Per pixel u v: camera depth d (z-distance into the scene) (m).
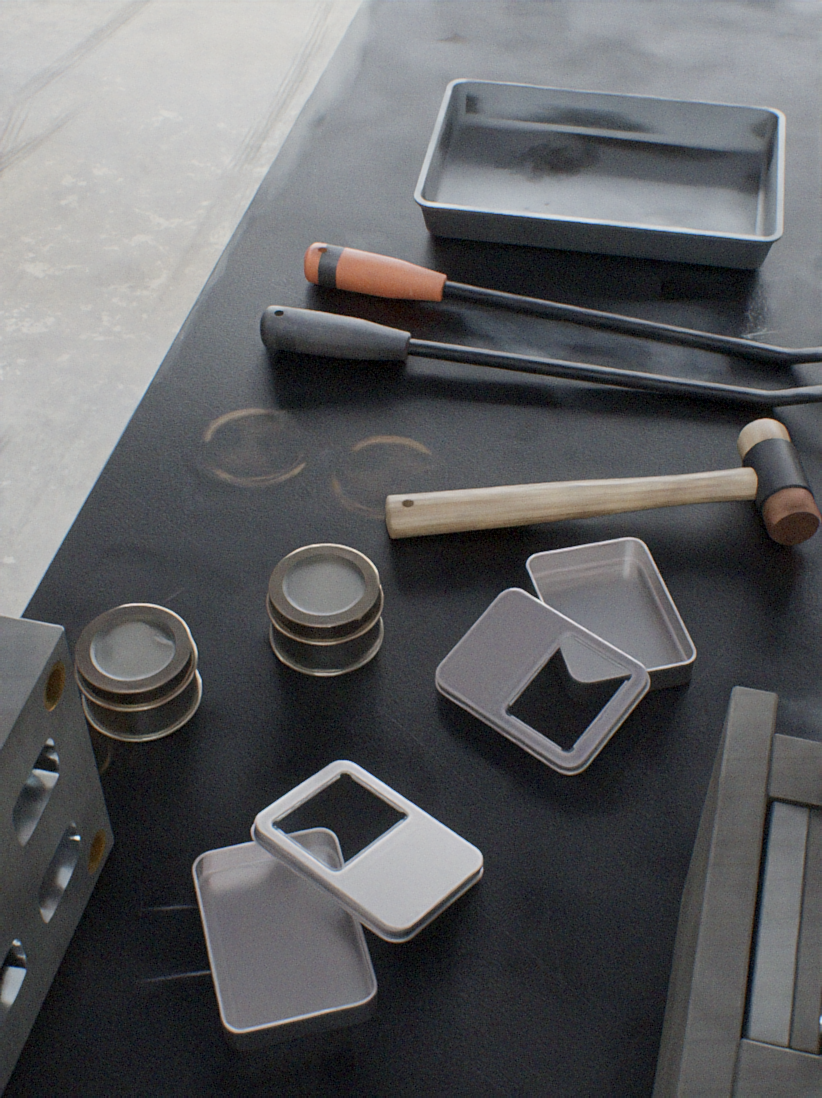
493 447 1.177
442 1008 0.866
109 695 0.959
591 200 1.398
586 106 1.456
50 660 0.787
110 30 3.408
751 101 1.516
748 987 0.682
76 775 0.853
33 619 1.059
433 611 1.065
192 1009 0.865
